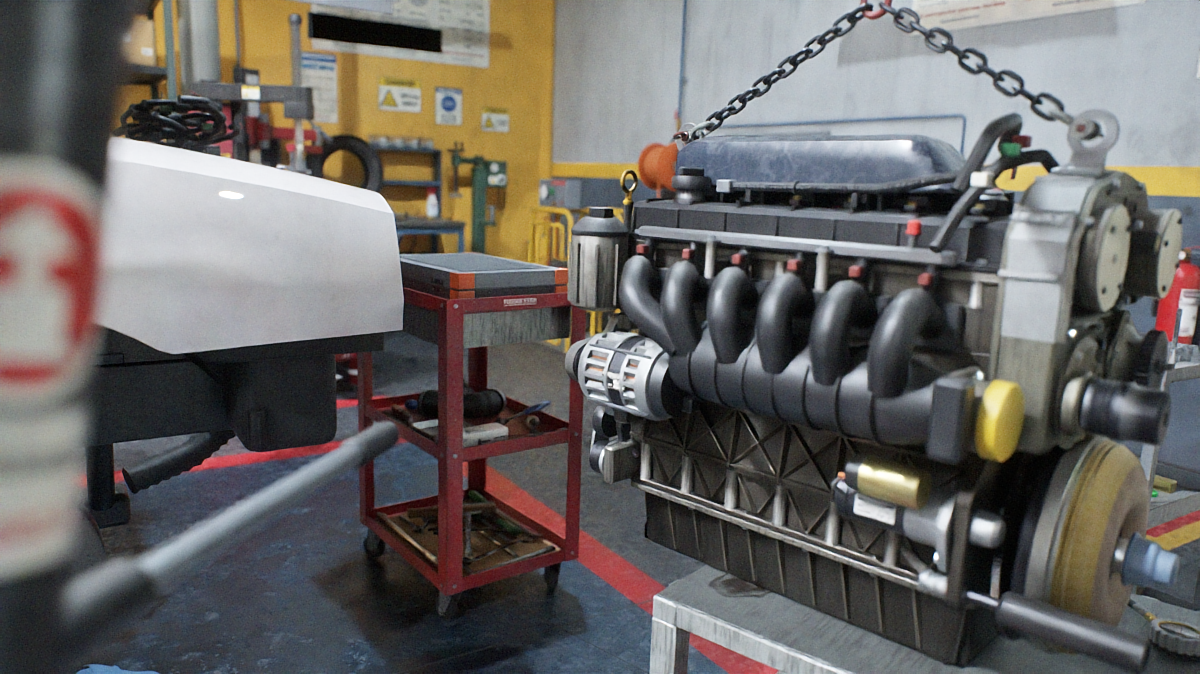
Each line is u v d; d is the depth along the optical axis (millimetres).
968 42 4335
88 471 1690
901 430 988
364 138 6986
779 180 1312
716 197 1427
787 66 5384
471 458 2269
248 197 1357
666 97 6437
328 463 759
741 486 1361
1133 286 1079
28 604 295
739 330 1118
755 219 1248
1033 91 4071
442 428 2222
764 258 1220
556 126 7830
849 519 1238
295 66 4665
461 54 7300
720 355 1130
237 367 1516
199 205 1306
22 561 291
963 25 4346
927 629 1188
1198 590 2306
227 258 1322
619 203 7062
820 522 1275
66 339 295
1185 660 1213
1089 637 961
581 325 2411
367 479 2742
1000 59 4198
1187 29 3511
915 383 979
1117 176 999
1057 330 957
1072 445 1059
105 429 1619
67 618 407
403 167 7203
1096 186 964
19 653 294
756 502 1353
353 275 1461
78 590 429
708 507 1404
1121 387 957
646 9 6568
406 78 7087
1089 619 980
